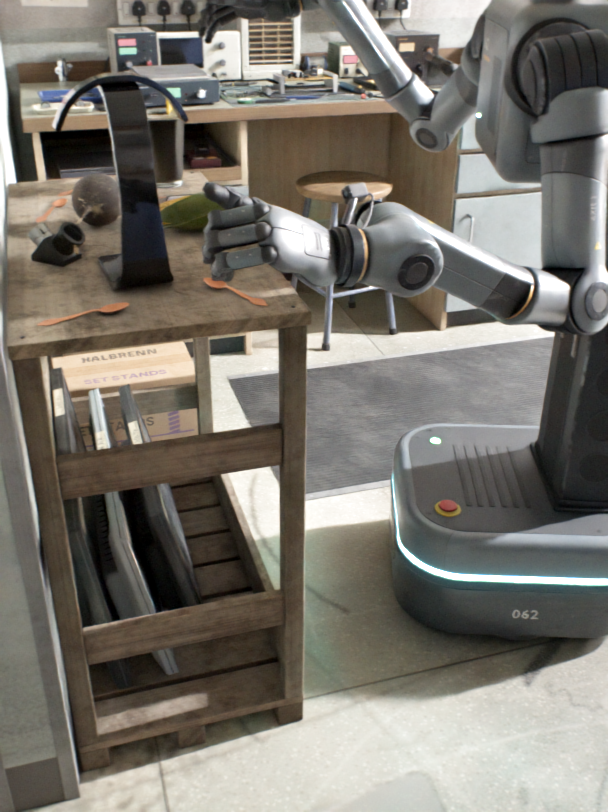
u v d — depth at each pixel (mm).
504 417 2364
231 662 1492
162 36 2604
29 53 2674
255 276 1204
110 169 2380
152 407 1927
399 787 1343
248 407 2410
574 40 1068
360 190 960
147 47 2547
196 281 1186
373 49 1663
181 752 1400
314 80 2738
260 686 1445
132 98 1059
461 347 2758
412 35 2755
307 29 2881
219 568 1713
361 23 1634
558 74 1061
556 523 1531
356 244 883
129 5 2658
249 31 2672
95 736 1336
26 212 1476
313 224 882
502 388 2514
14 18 2618
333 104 2399
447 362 2666
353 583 1763
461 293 1051
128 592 1386
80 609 1413
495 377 2575
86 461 1114
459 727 1445
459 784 1348
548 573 1511
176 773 1365
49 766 1279
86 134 2795
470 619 1569
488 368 2628
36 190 1601
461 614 1565
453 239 1008
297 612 1338
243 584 1671
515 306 1092
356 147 3058
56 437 1506
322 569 1802
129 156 1059
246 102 2356
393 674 1547
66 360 2043
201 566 1731
